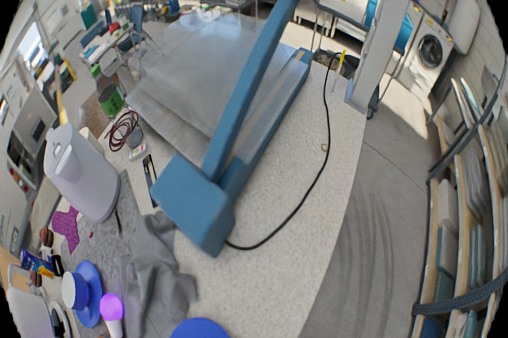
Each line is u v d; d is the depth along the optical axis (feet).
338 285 3.548
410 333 2.658
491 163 1.340
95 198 1.074
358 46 8.123
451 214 3.081
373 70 1.427
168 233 1.241
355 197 4.461
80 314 0.810
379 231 4.011
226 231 1.101
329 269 3.725
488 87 1.683
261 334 0.964
